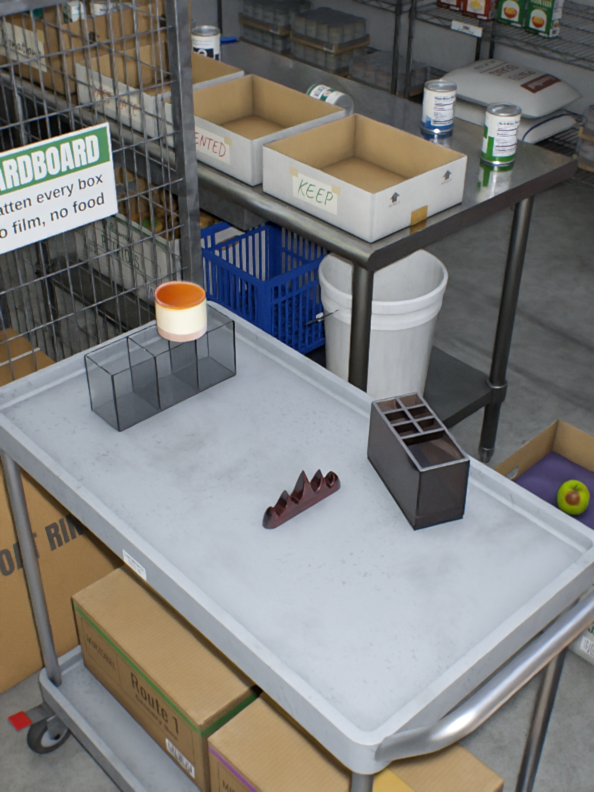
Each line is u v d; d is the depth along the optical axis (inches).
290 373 64.81
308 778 61.01
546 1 147.68
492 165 86.37
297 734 63.50
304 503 53.95
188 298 59.78
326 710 42.78
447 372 103.82
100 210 75.14
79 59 98.38
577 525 52.18
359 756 42.06
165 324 59.83
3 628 81.58
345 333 90.61
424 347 92.32
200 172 85.06
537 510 53.52
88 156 72.31
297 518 53.80
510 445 110.49
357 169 84.93
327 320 92.43
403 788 60.51
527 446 95.50
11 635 82.28
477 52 183.78
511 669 39.92
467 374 103.57
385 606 48.83
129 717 73.62
